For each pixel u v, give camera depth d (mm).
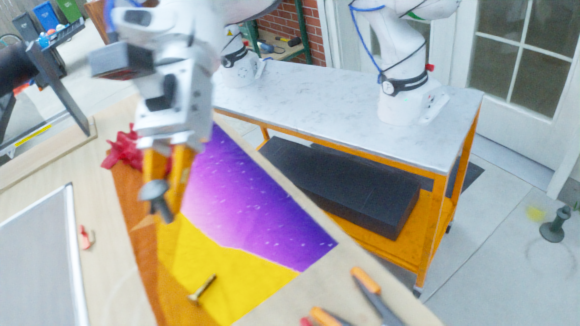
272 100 1109
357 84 1065
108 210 655
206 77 346
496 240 1276
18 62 740
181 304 457
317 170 1377
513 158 1570
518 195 1408
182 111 301
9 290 541
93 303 488
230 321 424
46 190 770
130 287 499
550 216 1286
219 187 631
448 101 886
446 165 717
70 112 846
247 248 508
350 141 853
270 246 502
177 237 557
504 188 1456
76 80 4257
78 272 534
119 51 237
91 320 464
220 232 545
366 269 439
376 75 1082
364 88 1036
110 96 3435
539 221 1284
